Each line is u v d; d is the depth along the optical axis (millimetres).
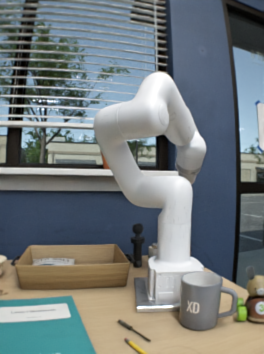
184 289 435
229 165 1172
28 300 507
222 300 538
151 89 473
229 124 1178
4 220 901
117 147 555
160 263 567
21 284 576
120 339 394
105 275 624
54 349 339
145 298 541
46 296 556
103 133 518
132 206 1039
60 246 800
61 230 960
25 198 925
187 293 427
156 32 1108
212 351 346
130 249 1033
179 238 554
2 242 897
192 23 1140
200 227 1123
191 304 420
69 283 604
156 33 1126
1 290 559
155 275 523
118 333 414
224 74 1180
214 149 1150
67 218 967
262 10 1293
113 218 1016
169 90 496
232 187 1174
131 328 423
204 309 411
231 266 1170
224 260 1159
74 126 1000
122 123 480
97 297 570
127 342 379
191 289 421
